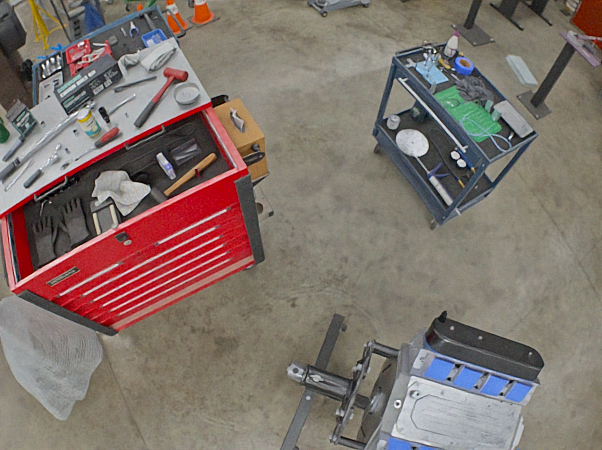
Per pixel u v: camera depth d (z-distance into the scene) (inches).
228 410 79.27
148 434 76.12
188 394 80.50
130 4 139.41
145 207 57.00
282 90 116.64
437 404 43.18
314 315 88.37
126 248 52.70
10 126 55.00
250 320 87.81
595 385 77.69
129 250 53.60
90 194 58.06
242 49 125.53
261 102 114.47
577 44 84.03
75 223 54.71
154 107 54.89
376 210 99.43
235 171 51.52
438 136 96.83
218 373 82.69
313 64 122.00
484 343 42.98
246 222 65.24
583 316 86.42
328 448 75.84
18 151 52.42
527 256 94.18
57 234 55.10
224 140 53.68
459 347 42.15
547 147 110.51
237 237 69.07
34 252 53.76
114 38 78.39
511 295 89.73
